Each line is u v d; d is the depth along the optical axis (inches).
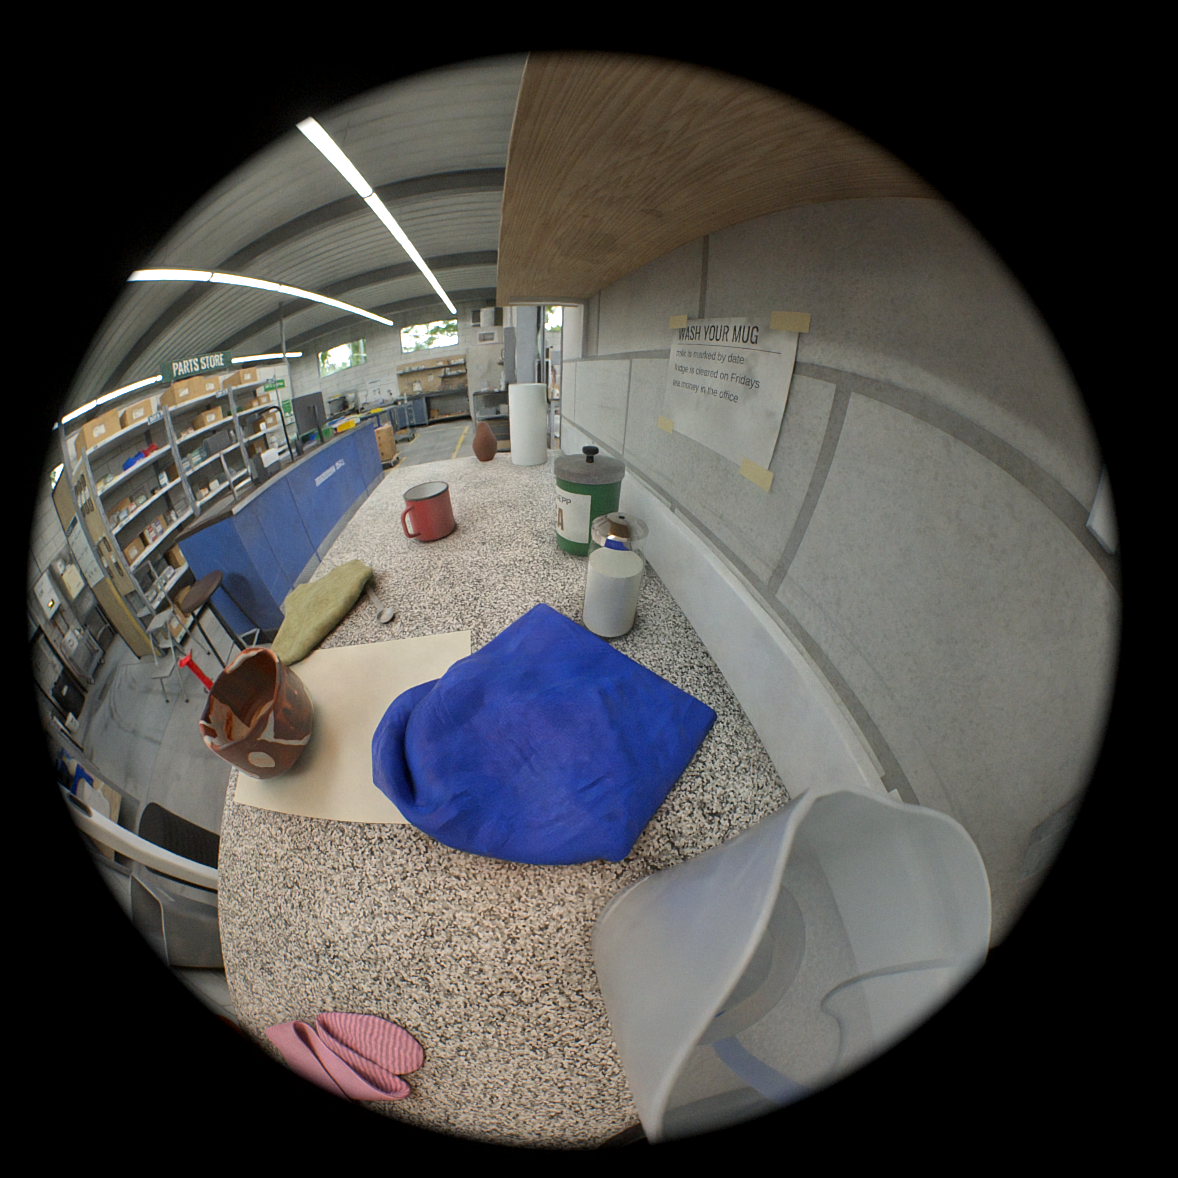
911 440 3.60
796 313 5.02
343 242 44.78
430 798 6.67
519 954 4.52
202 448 48.17
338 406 230.94
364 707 10.11
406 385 245.05
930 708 3.77
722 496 11.67
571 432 31.30
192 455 43.94
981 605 2.52
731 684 11.47
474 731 8.96
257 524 41.01
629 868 6.69
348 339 186.87
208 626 53.18
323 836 6.02
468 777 7.59
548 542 19.50
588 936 5.06
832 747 6.32
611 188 3.83
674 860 6.78
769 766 8.84
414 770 7.37
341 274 73.15
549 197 4.48
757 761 9.05
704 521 13.29
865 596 5.96
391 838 6.69
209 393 41.05
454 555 18.24
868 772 5.05
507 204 4.73
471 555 18.25
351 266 69.54
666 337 12.11
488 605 14.95
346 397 228.32
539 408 28.06
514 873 6.49
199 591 28.49
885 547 5.13
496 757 8.50
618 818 7.07
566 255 10.16
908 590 4.58
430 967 3.68
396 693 10.80
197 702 34.68
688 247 7.46
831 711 6.71
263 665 8.32
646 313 12.93
